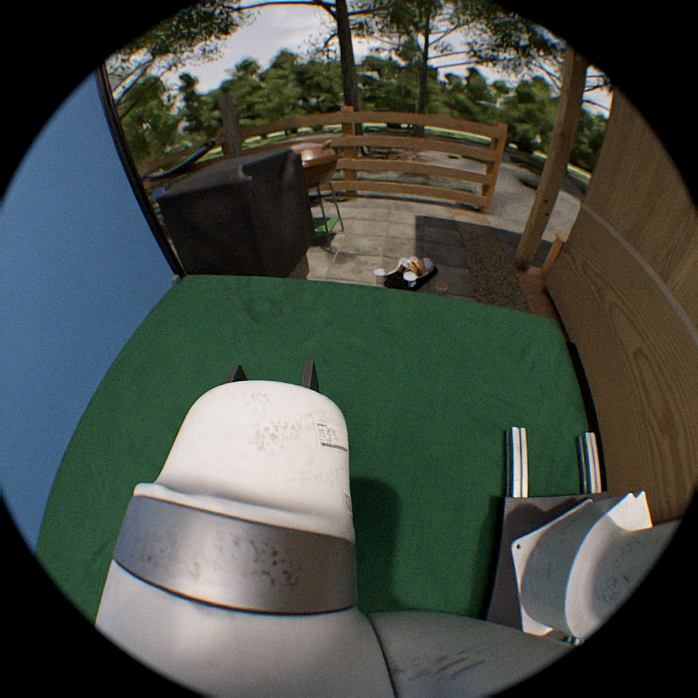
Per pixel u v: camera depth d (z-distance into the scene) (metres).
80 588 0.100
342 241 2.324
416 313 0.390
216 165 0.968
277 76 13.509
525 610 0.106
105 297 0.327
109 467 0.236
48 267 0.193
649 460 0.478
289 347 0.360
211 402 0.081
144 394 0.316
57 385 0.236
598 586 0.059
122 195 0.296
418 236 2.346
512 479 0.208
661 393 0.498
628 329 0.763
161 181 3.170
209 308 0.431
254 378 0.329
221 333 0.387
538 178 5.654
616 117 0.440
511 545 0.157
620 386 0.789
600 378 0.965
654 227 0.491
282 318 0.398
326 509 0.058
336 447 0.080
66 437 0.246
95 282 0.297
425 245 2.240
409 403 0.296
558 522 0.153
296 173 1.053
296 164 1.028
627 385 0.737
